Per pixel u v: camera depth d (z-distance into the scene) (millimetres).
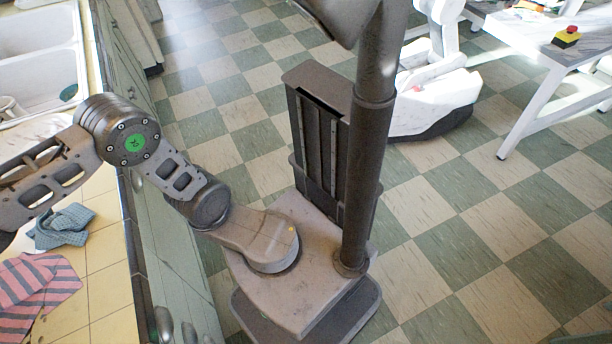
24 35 1535
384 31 293
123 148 481
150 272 839
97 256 739
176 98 2504
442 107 1861
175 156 581
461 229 1686
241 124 2279
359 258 719
